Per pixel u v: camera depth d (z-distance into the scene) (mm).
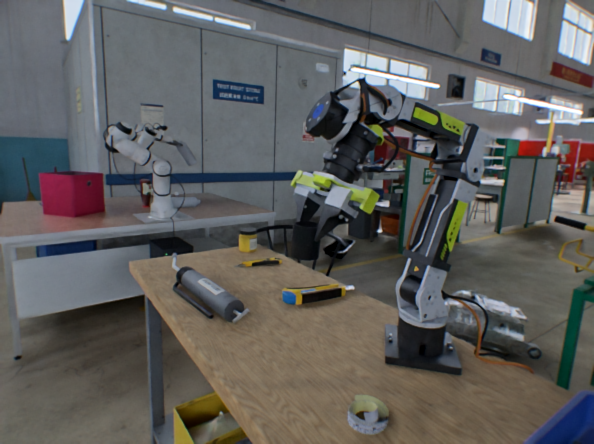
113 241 3570
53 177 2428
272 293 1055
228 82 3961
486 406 616
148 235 3750
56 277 2654
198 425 1299
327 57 4641
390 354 734
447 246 715
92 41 3202
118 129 2360
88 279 2638
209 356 731
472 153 697
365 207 539
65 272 2759
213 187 4066
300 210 628
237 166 4188
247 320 887
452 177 731
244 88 4077
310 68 4524
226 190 4160
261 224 4498
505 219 5791
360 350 773
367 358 744
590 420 579
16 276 2645
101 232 2182
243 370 690
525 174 5920
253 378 667
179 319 880
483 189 5969
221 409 1383
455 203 703
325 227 583
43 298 2300
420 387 659
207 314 886
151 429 1390
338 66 4763
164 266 1251
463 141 685
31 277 2637
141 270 1204
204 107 3859
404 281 751
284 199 4632
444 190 732
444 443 534
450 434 552
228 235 4267
